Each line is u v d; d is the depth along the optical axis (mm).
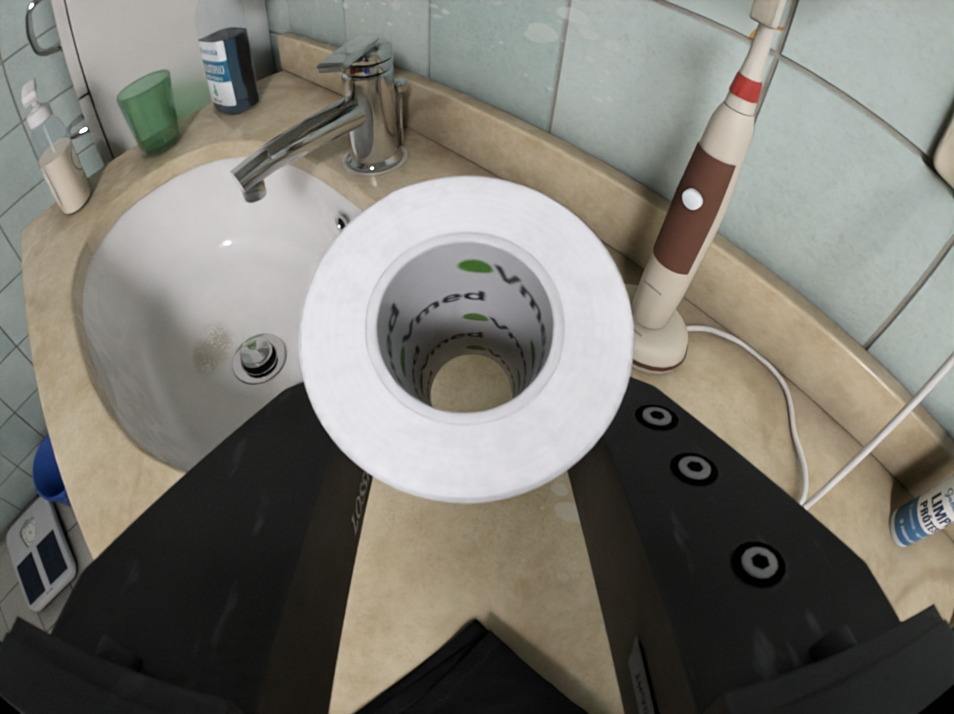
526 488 57
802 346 292
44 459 884
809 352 290
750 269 295
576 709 186
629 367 60
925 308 212
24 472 874
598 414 58
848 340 268
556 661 211
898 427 252
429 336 99
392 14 393
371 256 62
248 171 328
